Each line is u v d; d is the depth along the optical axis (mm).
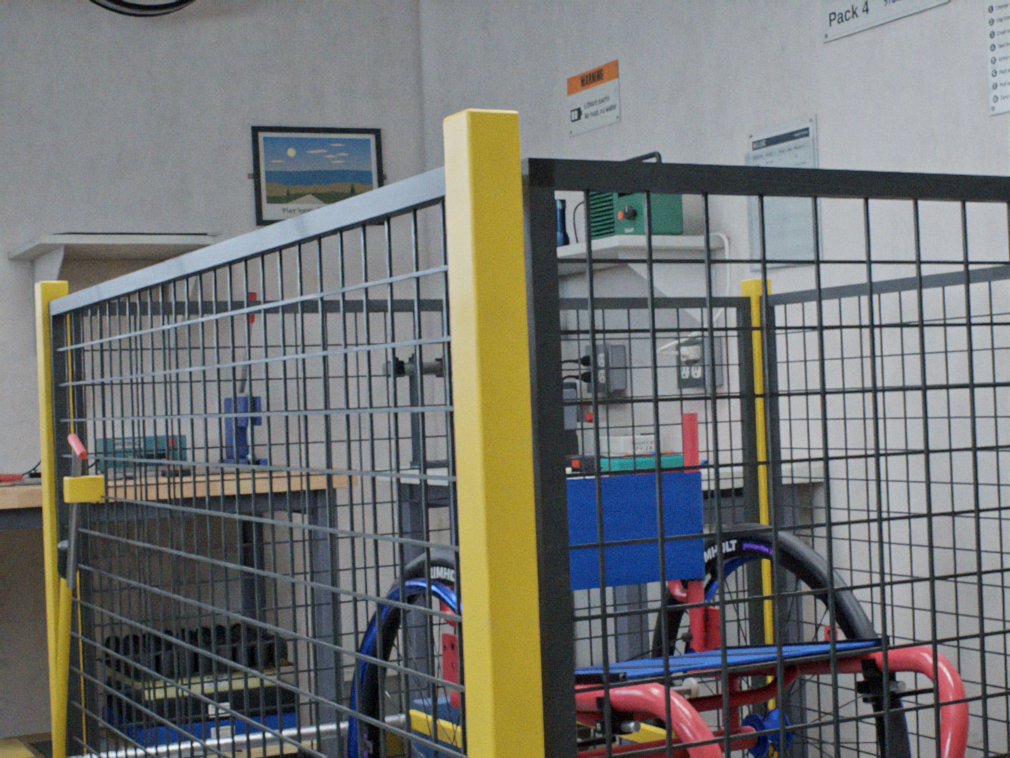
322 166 4765
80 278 4443
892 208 3068
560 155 4188
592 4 4024
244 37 4678
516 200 1112
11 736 4258
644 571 2296
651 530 2302
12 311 4357
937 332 2969
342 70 4812
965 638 1307
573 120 4121
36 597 4361
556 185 1138
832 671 1244
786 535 2234
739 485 3153
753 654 2007
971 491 2902
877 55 3092
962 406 2917
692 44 3643
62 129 4433
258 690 4132
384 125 4867
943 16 2929
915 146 3007
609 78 3960
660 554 1176
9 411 4345
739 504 3210
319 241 1408
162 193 4554
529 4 4312
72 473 2112
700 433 3660
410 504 3961
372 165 4837
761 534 2272
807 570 2186
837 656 1248
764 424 2909
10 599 4330
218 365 1657
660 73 3762
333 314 4774
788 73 3338
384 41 4876
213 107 4629
